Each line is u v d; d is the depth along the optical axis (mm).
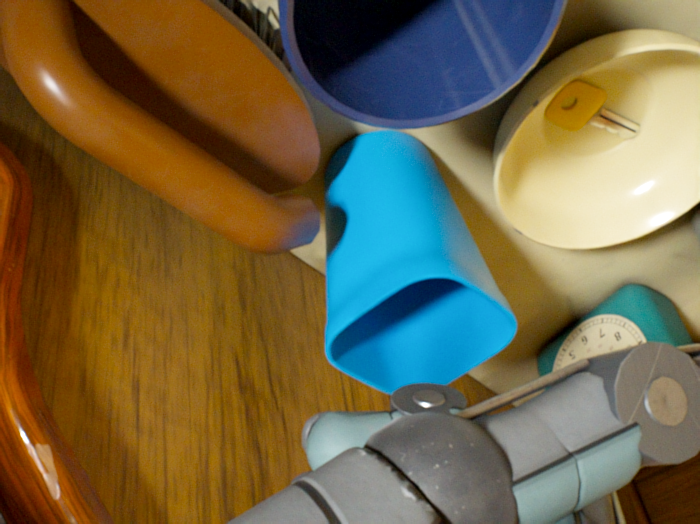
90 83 242
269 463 313
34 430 230
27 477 229
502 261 447
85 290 283
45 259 275
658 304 461
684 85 362
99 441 252
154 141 254
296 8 253
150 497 257
